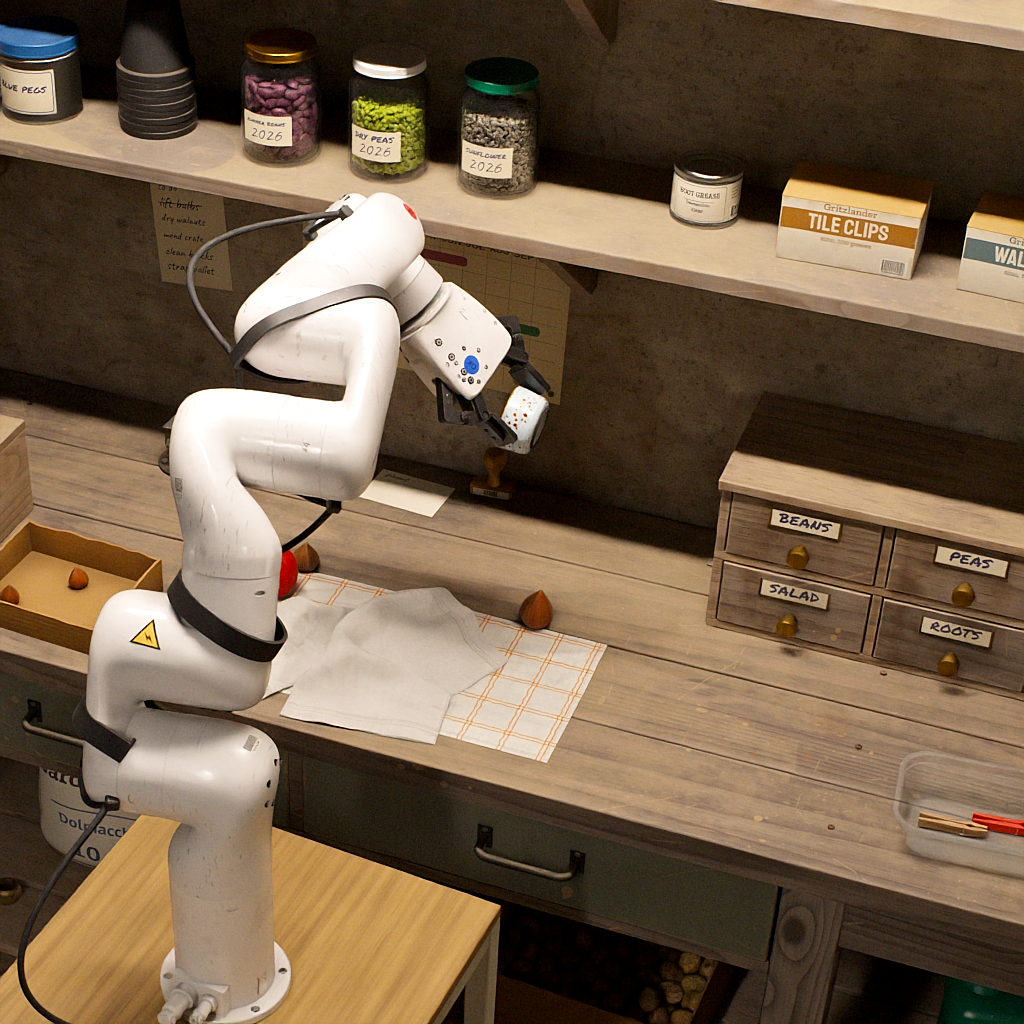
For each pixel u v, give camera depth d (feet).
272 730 7.879
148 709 6.178
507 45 8.102
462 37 8.152
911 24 6.681
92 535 8.815
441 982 6.701
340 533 8.859
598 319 8.631
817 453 8.137
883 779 7.670
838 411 8.390
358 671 7.971
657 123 8.054
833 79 7.701
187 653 5.930
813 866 7.294
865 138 7.782
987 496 7.919
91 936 6.831
